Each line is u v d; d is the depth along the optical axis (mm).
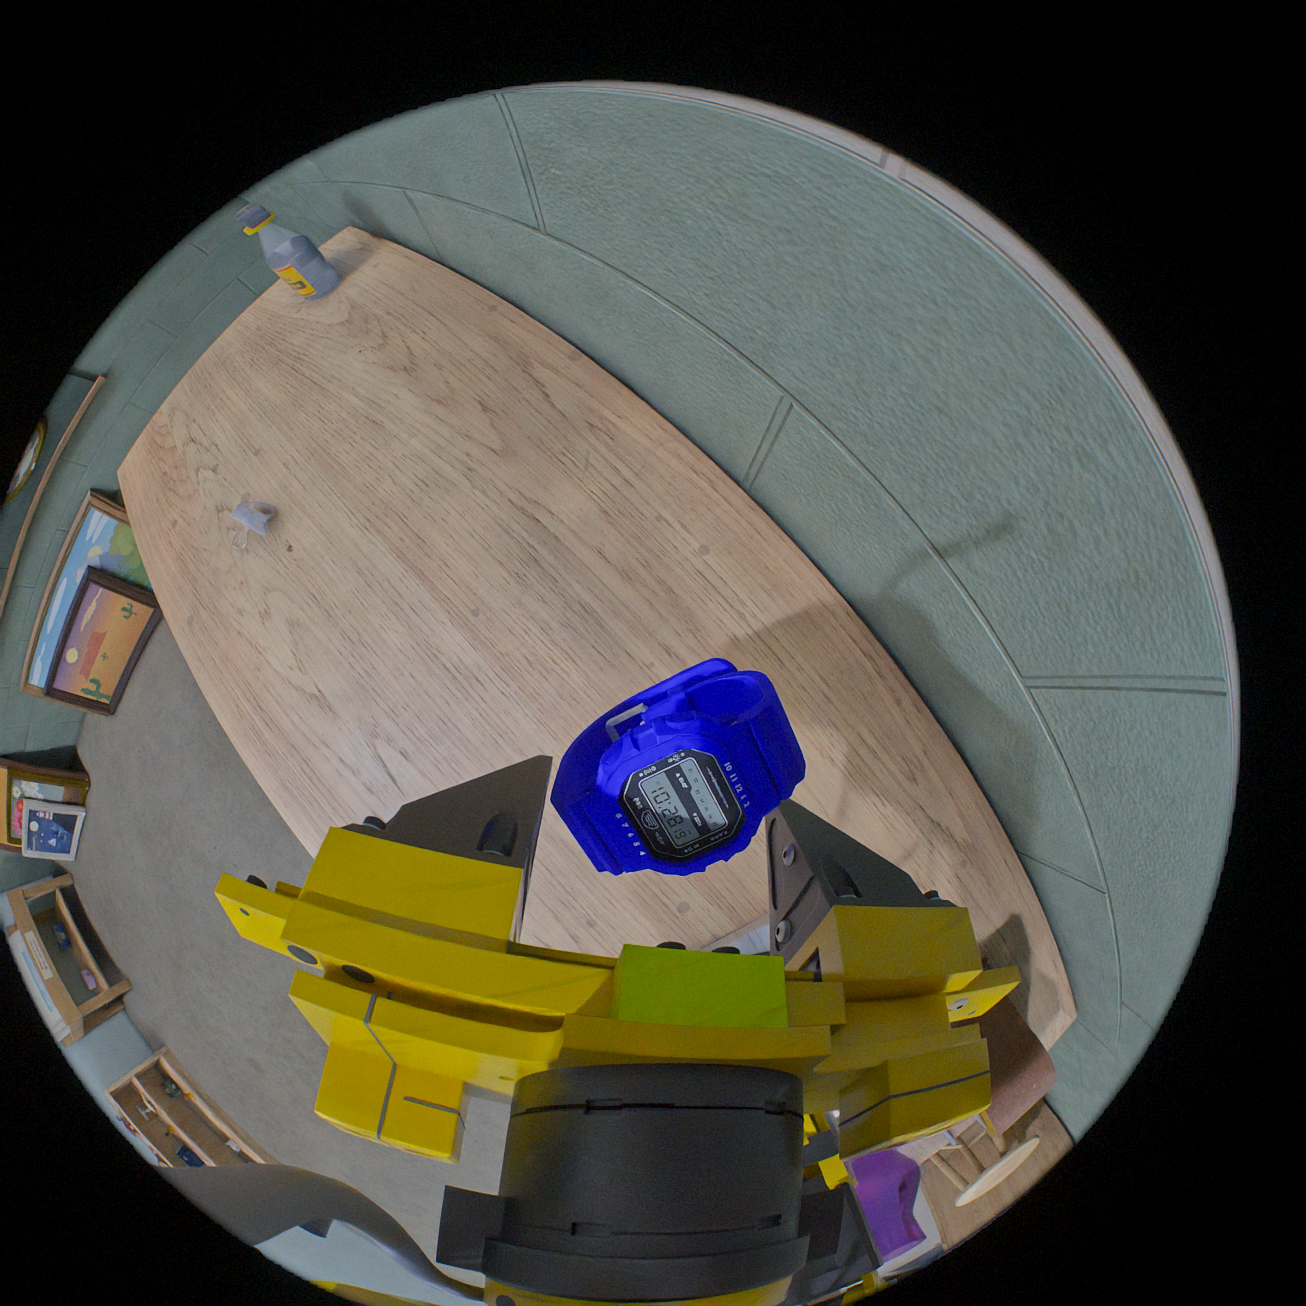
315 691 449
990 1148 1017
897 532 283
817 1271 134
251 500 447
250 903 103
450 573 437
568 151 148
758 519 420
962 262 84
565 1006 91
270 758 455
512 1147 77
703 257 198
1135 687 151
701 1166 63
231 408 446
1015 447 145
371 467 438
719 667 205
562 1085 80
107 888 1461
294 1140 1454
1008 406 131
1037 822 344
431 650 441
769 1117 72
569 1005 91
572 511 429
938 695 392
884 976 102
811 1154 227
